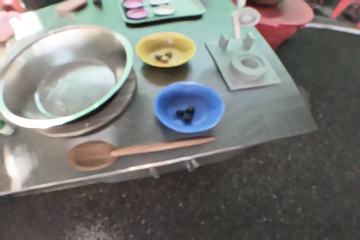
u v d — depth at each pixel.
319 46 1.510
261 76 0.446
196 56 0.476
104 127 0.426
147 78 0.456
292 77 1.397
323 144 1.285
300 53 1.466
